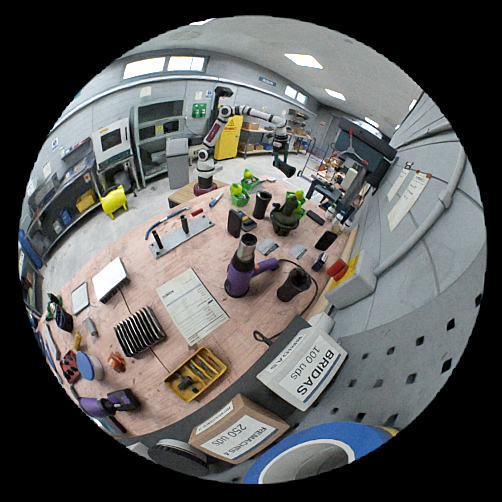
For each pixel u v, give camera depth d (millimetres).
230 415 69
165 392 215
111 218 1544
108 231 1407
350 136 618
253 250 288
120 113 904
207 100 1937
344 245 706
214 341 350
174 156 1699
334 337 231
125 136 1125
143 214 1713
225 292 446
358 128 558
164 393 212
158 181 2261
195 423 71
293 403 82
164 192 2077
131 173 2014
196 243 533
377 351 94
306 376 101
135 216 1663
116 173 1558
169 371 263
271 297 465
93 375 103
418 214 164
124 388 163
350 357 128
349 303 266
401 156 410
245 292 443
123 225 1527
